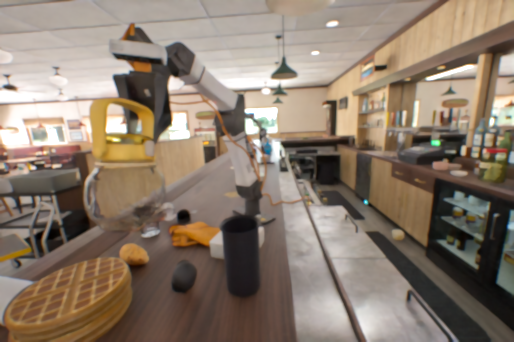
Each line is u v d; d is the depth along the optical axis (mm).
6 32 3078
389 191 2951
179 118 8952
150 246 671
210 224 806
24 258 2316
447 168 2108
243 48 4092
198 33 3383
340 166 5100
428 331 559
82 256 603
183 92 8633
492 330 1453
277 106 8657
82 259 595
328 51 4497
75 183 2470
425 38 3002
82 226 2641
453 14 2533
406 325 578
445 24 2653
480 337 1406
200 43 3781
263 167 1883
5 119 9452
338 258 884
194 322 400
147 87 420
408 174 2520
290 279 501
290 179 1537
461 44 2094
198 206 1000
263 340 360
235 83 7328
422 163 2427
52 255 585
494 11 2071
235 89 8476
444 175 1969
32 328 322
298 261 610
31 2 2416
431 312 569
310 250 660
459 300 1704
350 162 4426
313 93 8492
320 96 8500
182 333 379
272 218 810
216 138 8639
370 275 772
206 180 1499
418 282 1907
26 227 2235
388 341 538
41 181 2179
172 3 2554
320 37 3751
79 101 9099
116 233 733
